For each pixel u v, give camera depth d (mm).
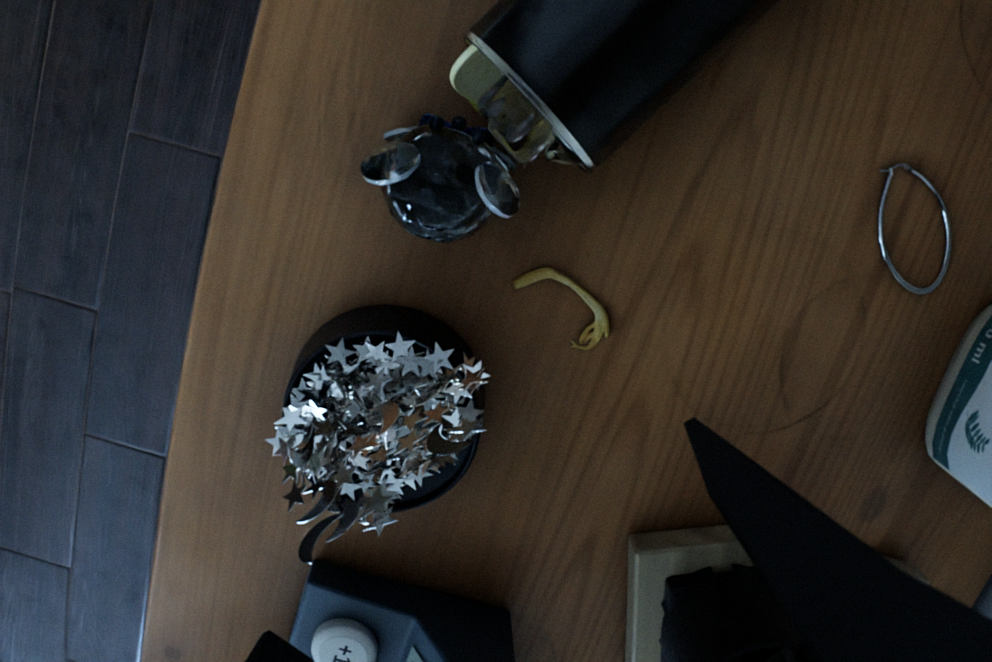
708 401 330
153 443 1295
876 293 318
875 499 350
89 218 1170
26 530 1341
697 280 313
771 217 306
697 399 329
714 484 78
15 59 1086
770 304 317
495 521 344
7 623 1407
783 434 337
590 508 344
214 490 334
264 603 353
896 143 298
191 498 334
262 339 313
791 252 311
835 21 282
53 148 1132
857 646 52
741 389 329
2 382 1250
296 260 304
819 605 57
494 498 340
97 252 1188
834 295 317
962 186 305
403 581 352
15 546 1351
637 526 348
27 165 1140
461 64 254
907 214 308
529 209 301
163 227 1181
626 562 354
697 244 308
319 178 294
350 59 281
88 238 1180
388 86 284
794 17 281
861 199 305
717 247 309
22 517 1332
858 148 298
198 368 316
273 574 348
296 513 339
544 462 335
